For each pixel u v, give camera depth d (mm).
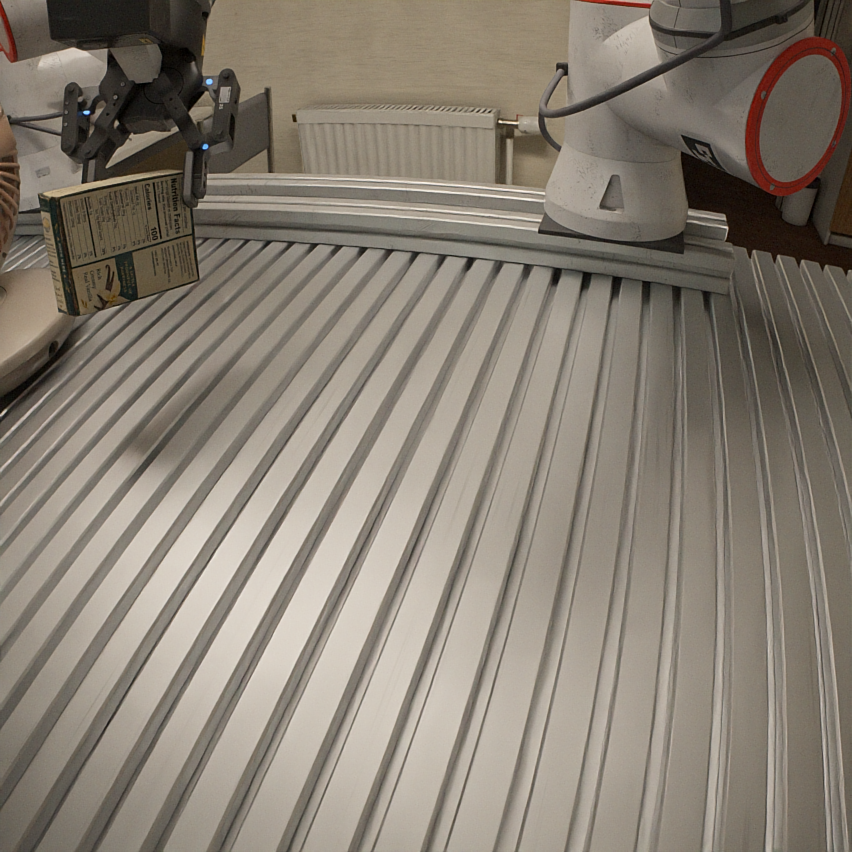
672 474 409
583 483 406
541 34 1408
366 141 1663
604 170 521
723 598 335
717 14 317
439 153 1632
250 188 728
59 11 296
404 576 358
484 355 496
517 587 349
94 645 313
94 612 326
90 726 275
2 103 647
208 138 405
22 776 253
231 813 251
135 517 381
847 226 2501
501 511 376
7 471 423
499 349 522
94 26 303
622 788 251
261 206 659
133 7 302
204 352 519
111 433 443
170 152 1974
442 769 263
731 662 293
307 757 268
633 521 377
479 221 597
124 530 372
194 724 279
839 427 420
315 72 1650
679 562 349
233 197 690
